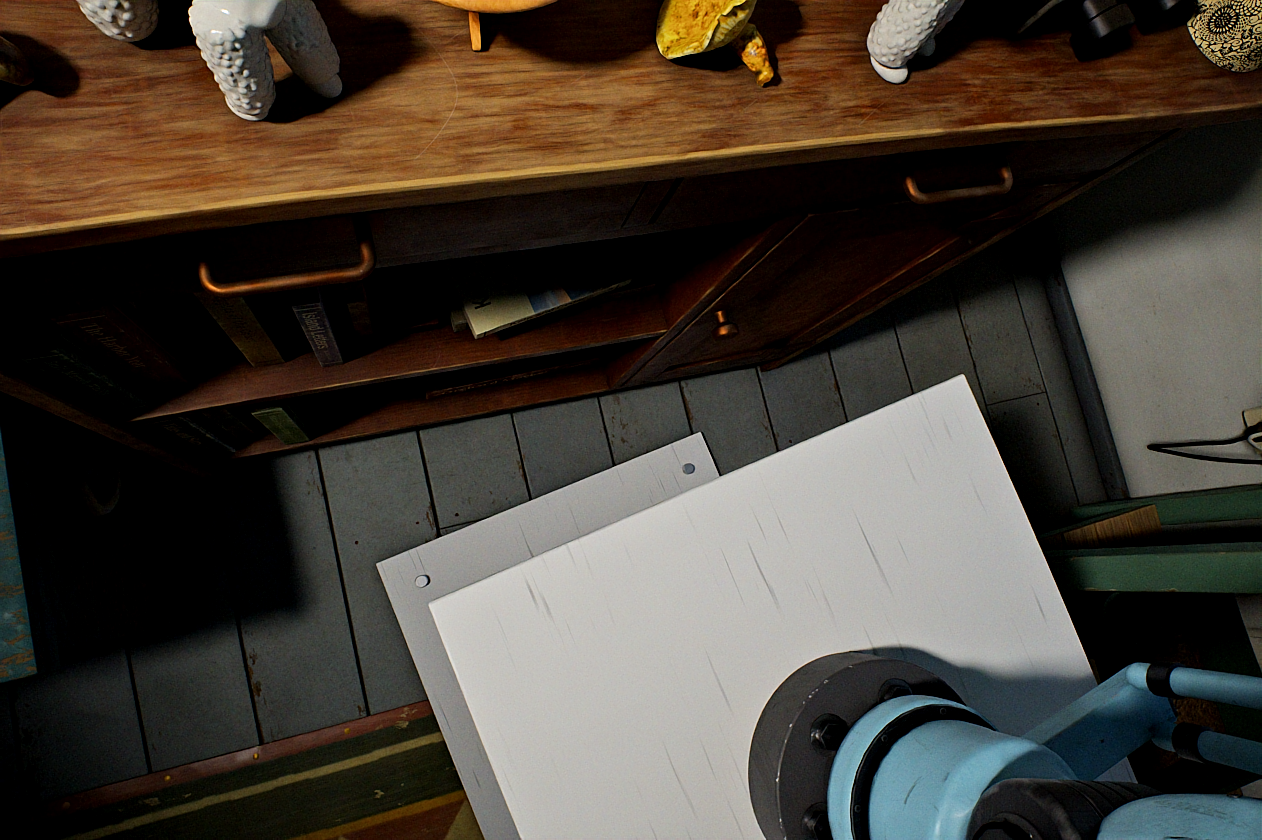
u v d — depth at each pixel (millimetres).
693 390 1338
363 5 376
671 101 410
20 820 999
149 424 806
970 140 473
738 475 563
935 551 593
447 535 1181
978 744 402
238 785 1068
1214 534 1328
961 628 588
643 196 504
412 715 1139
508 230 501
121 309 590
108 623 848
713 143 412
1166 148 1275
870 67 446
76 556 804
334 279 431
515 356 849
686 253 804
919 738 435
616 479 1262
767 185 530
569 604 518
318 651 1124
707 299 798
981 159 572
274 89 339
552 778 497
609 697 514
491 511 1219
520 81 390
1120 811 317
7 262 386
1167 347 1348
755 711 537
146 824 1031
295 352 792
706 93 416
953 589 592
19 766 1012
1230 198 1195
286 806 1078
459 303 791
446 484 1208
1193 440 1334
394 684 1142
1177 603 1166
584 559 525
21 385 560
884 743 449
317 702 1113
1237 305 1217
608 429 1289
